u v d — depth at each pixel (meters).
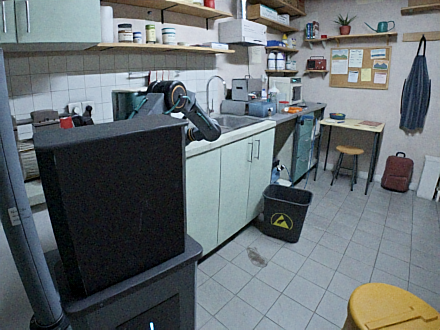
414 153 2.164
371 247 1.503
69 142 0.257
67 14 1.006
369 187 2.372
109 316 0.305
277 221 1.696
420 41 1.947
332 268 1.374
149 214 0.335
